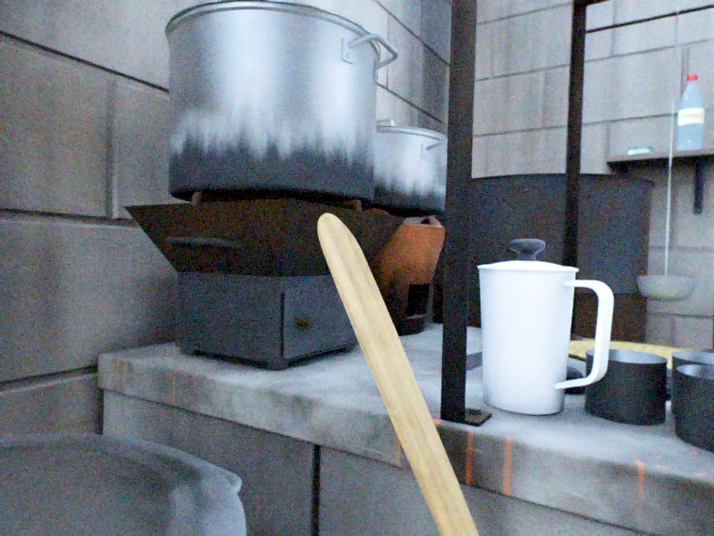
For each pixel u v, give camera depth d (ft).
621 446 1.471
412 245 3.249
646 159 5.588
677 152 5.420
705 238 5.767
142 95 2.836
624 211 3.994
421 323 3.509
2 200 2.268
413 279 3.345
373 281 1.550
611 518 1.372
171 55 2.423
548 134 6.627
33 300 2.387
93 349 2.638
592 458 1.398
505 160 6.918
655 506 1.319
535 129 6.722
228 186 2.199
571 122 3.466
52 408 2.478
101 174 2.647
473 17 1.600
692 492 1.278
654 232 6.020
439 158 3.378
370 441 1.760
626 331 4.066
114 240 2.717
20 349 2.348
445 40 6.457
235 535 1.053
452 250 1.640
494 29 6.987
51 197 2.442
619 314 4.017
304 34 2.204
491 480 1.539
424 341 3.170
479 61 7.099
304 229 2.184
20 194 2.328
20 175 2.326
